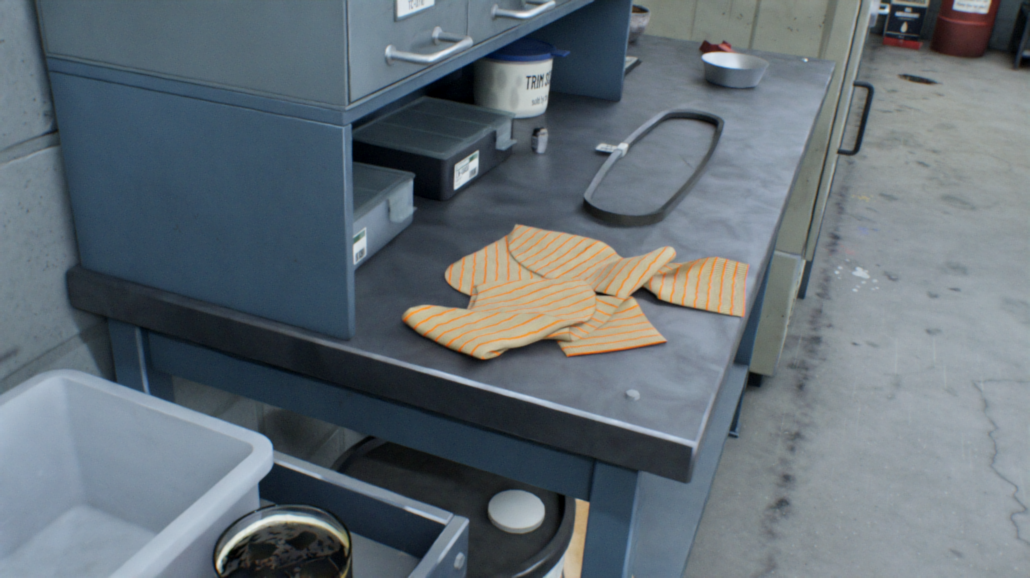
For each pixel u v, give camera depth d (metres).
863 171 4.015
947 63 6.048
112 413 0.644
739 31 2.051
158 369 0.914
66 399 0.659
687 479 0.693
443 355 0.767
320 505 0.702
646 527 1.620
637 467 0.706
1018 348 2.685
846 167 4.050
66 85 0.780
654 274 0.895
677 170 1.209
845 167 4.049
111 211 0.821
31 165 0.808
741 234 1.031
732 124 1.410
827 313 2.811
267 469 0.588
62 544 0.666
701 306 0.864
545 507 1.117
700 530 1.914
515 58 1.324
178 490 0.647
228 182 0.756
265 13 0.678
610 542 0.772
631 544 0.769
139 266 0.836
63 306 0.879
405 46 0.750
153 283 0.838
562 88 1.513
